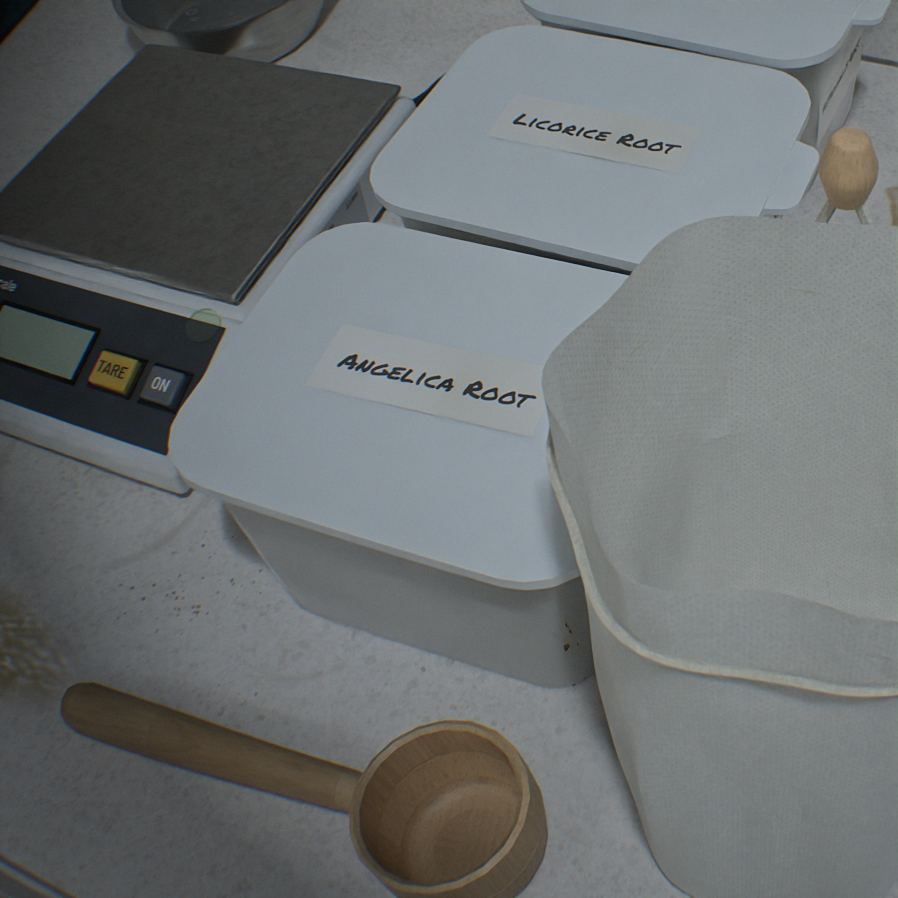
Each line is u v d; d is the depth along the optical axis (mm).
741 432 416
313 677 489
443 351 468
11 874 481
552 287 492
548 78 591
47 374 565
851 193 336
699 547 454
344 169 647
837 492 430
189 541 536
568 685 481
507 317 481
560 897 425
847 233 350
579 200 529
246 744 435
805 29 617
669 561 440
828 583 471
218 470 429
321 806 449
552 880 430
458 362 464
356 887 426
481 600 435
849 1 635
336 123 661
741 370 396
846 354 381
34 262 602
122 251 592
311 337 475
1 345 577
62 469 563
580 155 550
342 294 491
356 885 426
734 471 433
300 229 614
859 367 383
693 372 382
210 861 430
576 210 524
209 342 566
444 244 511
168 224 606
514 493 422
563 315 482
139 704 453
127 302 582
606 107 574
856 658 272
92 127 665
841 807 330
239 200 617
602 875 431
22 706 473
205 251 591
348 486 424
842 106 713
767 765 320
